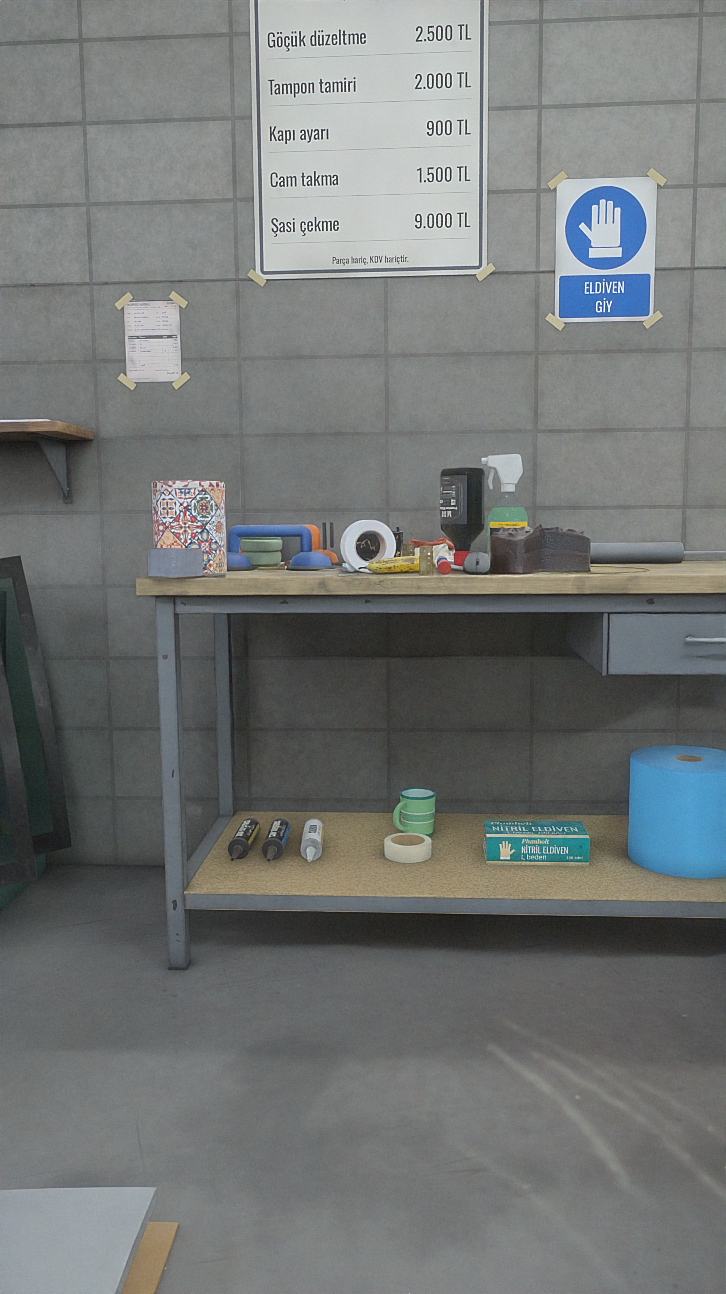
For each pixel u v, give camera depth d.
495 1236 1.315
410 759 2.656
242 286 2.521
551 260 2.464
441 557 2.211
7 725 2.241
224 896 2.076
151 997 1.984
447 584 1.930
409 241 2.478
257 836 2.440
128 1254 1.134
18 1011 1.932
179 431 2.580
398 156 2.453
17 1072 1.718
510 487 2.411
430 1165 1.461
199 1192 1.406
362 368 2.529
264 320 2.529
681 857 2.132
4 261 2.552
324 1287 1.230
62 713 2.702
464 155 2.443
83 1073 1.713
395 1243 1.304
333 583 1.944
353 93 2.441
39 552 2.647
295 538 2.598
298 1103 1.619
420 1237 1.314
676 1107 1.599
